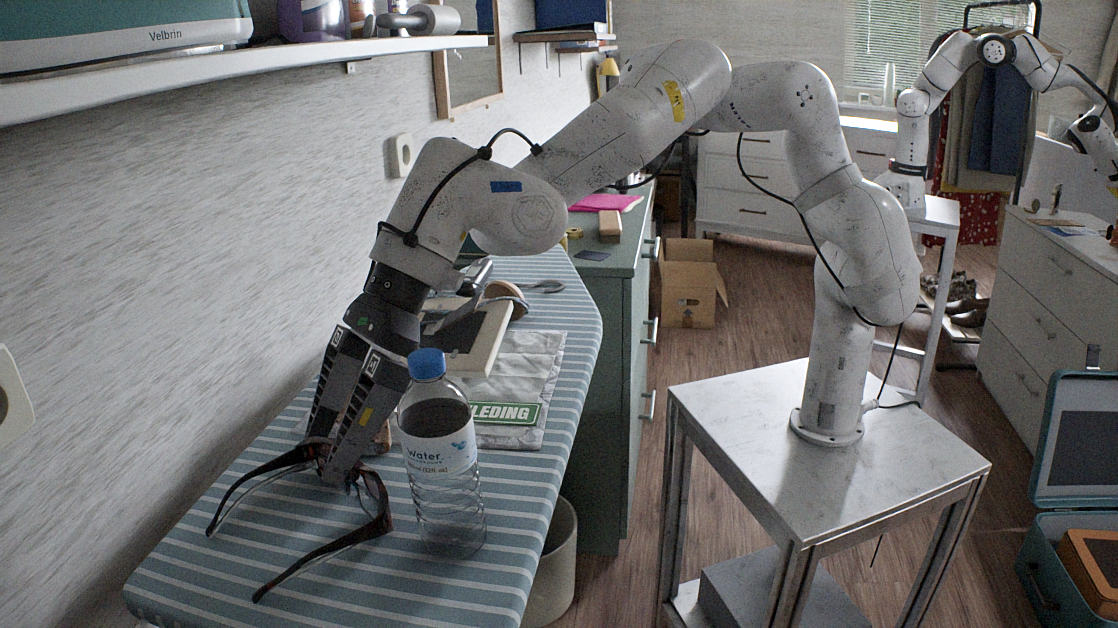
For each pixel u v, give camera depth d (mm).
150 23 362
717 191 3624
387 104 1117
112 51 339
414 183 564
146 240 582
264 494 580
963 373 2354
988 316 2179
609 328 1352
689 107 632
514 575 486
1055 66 1458
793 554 777
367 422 538
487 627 438
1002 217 3860
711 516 1748
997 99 2026
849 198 723
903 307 765
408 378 538
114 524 537
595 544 1625
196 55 372
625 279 1300
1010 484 1706
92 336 515
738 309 3034
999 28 1994
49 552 452
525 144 2157
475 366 766
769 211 3503
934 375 2359
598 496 1553
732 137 3446
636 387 1625
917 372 2392
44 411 457
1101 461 1317
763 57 4281
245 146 733
